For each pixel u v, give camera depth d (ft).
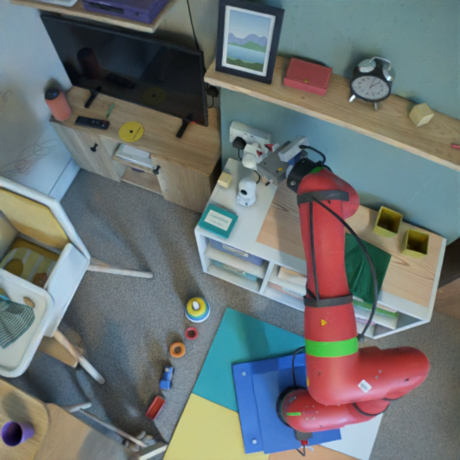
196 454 5.550
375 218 4.788
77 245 4.464
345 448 5.566
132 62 4.827
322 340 2.739
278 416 4.461
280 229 4.730
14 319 3.886
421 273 4.521
